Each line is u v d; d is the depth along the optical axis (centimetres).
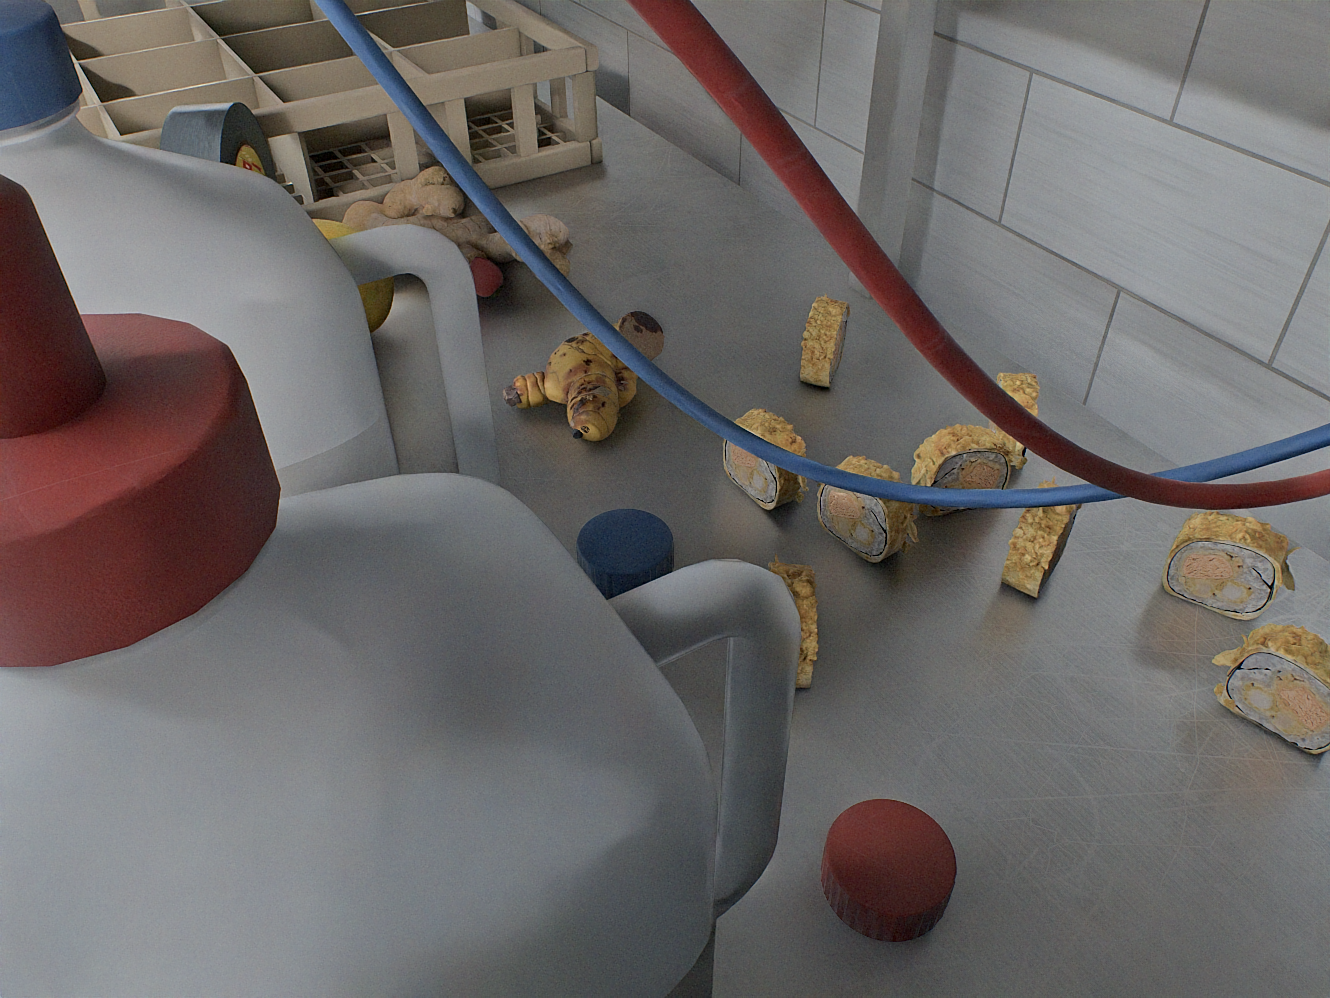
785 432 53.9
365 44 26.8
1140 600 50.9
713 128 94.5
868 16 72.7
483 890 15.5
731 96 14.3
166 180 30.0
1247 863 40.1
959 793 42.6
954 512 55.8
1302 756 43.9
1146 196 58.7
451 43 91.7
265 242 30.4
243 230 30.2
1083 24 58.4
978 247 71.2
